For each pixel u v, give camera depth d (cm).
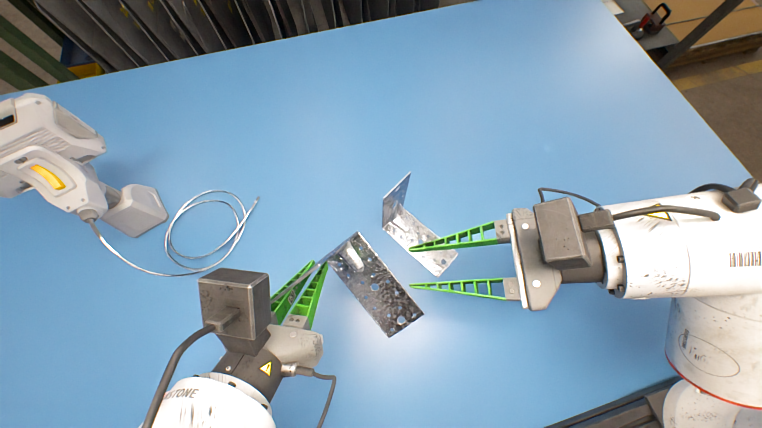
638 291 20.5
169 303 50.9
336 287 52.0
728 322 20.5
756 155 161.8
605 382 46.8
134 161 61.3
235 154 62.0
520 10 79.1
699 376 24.3
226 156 61.8
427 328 49.6
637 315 50.6
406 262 53.8
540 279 23.6
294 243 55.0
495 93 68.5
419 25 76.8
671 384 45.4
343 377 46.9
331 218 56.8
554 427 43.5
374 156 62.0
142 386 46.3
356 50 73.4
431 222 56.6
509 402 45.7
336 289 51.9
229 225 56.2
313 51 73.2
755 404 22.4
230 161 61.4
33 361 47.5
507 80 70.0
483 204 58.1
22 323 49.6
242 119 65.4
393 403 45.6
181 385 17.6
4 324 49.5
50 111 36.1
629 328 49.8
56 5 73.8
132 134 63.8
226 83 69.2
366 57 72.5
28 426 44.3
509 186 59.6
